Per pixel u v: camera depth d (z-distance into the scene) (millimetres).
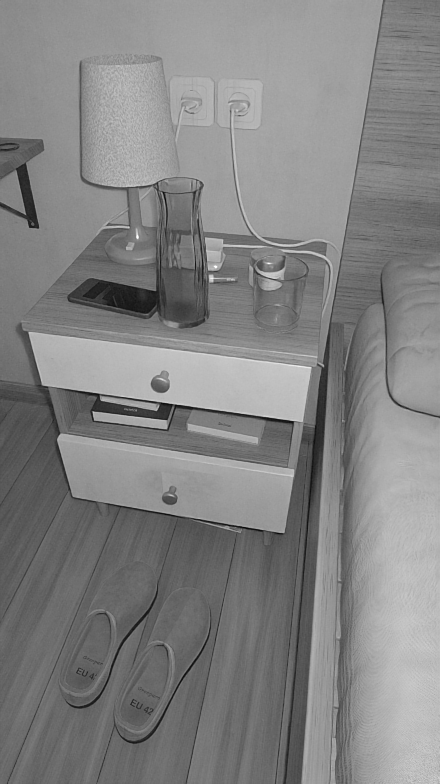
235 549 1134
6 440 1377
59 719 871
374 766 451
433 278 820
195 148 972
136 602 981
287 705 894
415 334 714
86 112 795
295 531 1171
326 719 525
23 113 989
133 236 958
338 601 756
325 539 692
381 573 578
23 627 994
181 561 1110
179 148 977
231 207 1032
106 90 758
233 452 947
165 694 854
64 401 954
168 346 777
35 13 874
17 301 1288
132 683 895
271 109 903
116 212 1086
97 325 792
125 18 855
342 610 707
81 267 937
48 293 865
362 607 590
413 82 797
